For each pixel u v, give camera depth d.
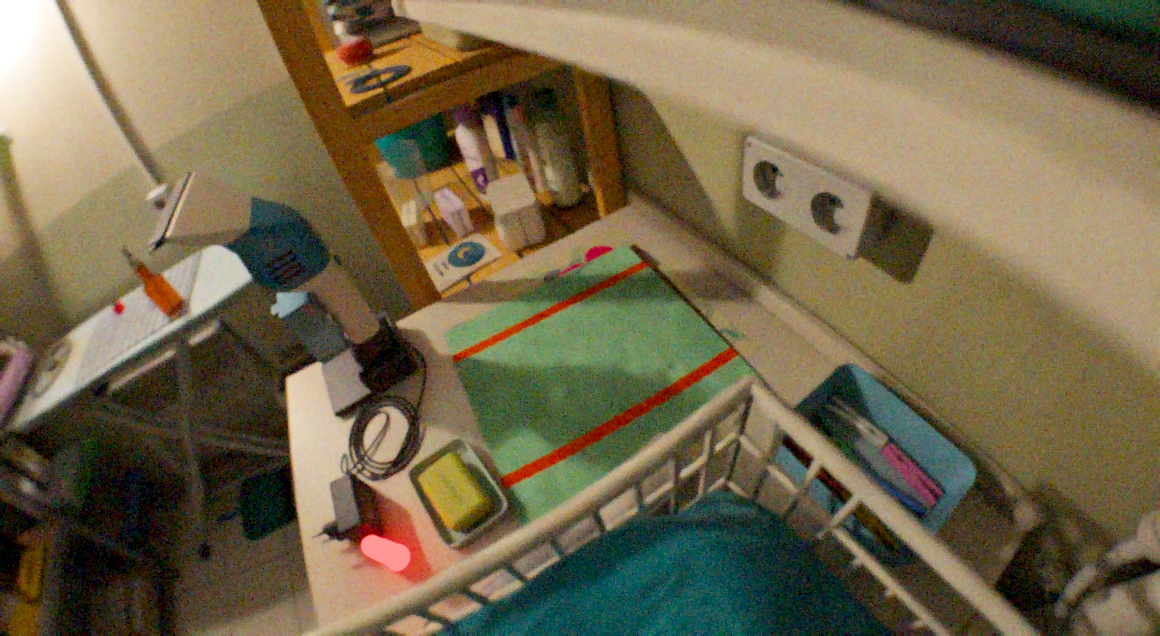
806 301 0.447
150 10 0.698
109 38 0.669
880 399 0.342
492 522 0.363
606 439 0.417
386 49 0.726
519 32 0.160
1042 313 0.201
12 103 0.572
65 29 0.584
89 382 0.673
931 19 0.064
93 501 1.039
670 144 0.555
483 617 0.182
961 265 0.257
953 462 0.274
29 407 0.632
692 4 0.105
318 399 0.525
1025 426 0.228
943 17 0.061
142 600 0.839
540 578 0.191
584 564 0.192
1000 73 0.050
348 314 0.474
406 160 1.003
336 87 0.440
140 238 0.927
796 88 0.067
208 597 0.990
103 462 1.115
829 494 0.285
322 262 0.419
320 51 0.411
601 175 0.689
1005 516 0.240
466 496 0.371
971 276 0.252
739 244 0.519
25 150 0.639
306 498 0.414
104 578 0.885
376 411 0.493
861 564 0.184
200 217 0.317
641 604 0.172
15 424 0.611
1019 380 0.229
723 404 0.226
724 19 0.089
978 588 0.112
